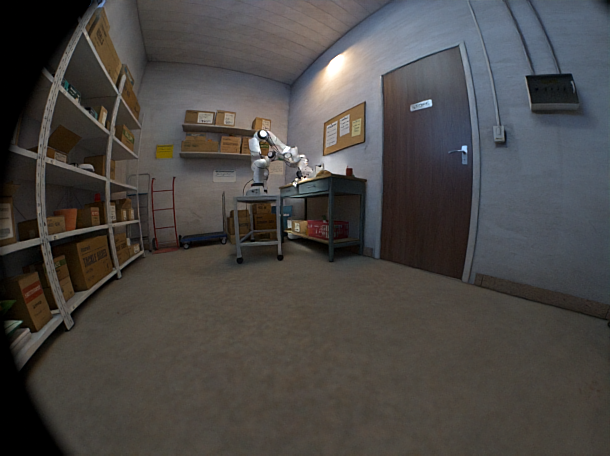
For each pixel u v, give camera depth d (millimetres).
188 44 1202
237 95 2425
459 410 354
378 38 1397
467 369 501
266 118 2940
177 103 1766
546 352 460
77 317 335
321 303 1007
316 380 497
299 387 463
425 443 280
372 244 2000
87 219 571
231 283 1177
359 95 1797
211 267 1469
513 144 872
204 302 875
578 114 468
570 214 672
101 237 697
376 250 1950
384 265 1730
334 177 1650
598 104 331
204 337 603
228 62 1936
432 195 1421
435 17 882
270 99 2868
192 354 494
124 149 946
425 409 380
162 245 2141
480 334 678
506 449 198
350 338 719
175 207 2221
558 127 604
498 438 235
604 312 483
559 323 602
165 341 506
